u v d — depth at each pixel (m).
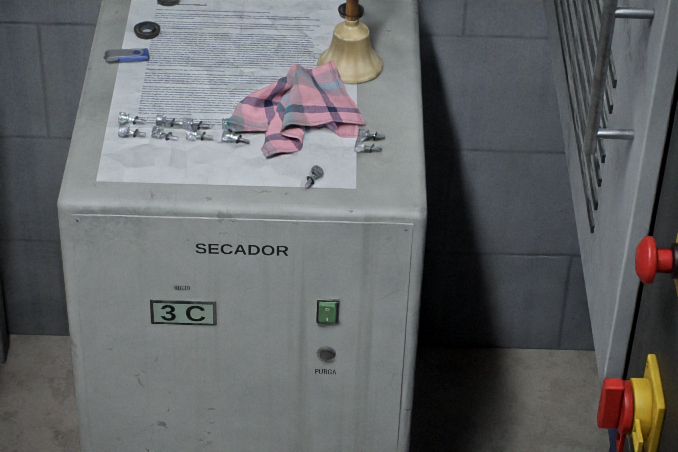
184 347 2.094
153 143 2.046
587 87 1.854
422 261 2.013
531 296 2.773
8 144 2.592
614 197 1.662
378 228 1.974
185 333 2.080
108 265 2.013
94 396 2.148
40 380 2.755
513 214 2.667
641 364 1.610
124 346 2.094
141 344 2.092
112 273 2.021
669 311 1.488
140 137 2.055
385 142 2.062
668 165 1.510
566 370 2.808
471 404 2.743
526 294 2.770
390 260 2.004
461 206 2.658
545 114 2.548
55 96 2.536
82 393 2.147
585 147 1.572
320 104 2.087
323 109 2.082
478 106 2.540
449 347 2.842
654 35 1.479
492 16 2.442
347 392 2.139
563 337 2.828
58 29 2.462
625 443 1.681
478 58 2.487
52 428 2.675
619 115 1.646
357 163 2.028
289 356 2.102
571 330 2.818
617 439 1.567
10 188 2.644
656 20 1.472
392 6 2.295
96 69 2.162
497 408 2.737
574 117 1.924
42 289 2.773
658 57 1.462
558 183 2.628
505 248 2.710
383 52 2.210
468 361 2.818
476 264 2.732
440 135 2.574
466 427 2.703
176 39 2.219
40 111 2.553
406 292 2.035
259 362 2.109
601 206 1.738
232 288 2.034
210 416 2.168
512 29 2.456
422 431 2.694
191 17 2.260
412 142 2.063
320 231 1.978
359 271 2.015
